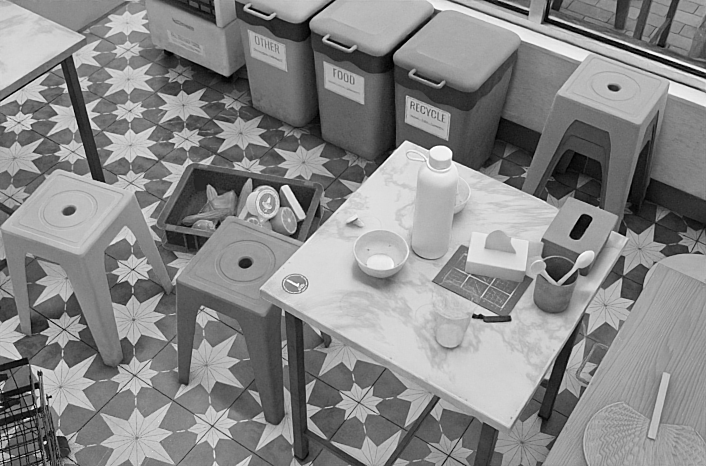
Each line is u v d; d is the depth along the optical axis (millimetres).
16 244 2395
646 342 2139
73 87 2613
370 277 1894
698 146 2887
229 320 2730
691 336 2153
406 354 1753
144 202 3094
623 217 3073
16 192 3122
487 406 1670
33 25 2560
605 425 1966
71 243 2347
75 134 3349
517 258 1881
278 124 3408
